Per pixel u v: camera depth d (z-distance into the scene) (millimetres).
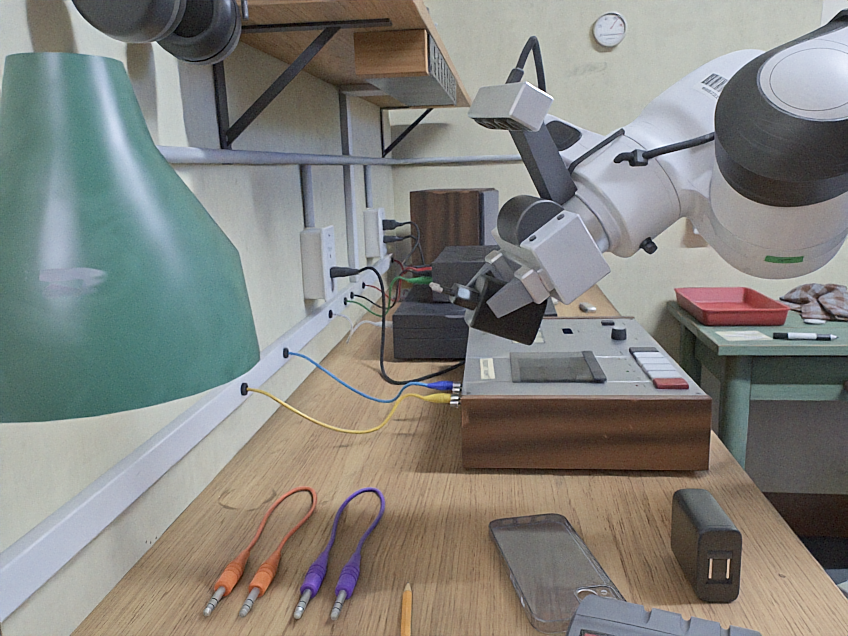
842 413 2053
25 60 270
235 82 848
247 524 664
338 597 531
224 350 291
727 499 684
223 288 294
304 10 703
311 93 1185
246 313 314
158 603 548
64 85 271
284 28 769
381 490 724
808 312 1792
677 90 530
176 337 271
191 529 659
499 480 738
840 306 1797
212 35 593
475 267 1238
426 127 2006
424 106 1294
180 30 611
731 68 523
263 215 941
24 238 254
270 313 965
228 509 695
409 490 722
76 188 264
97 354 255
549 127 546
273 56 977
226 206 816
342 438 866
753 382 1590
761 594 537
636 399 719
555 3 1902
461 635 499
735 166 427
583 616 456
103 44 571
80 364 253
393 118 2011
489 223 1798
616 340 960
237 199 849
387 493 717
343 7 695
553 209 514
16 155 268
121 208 269
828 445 2077
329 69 1118
